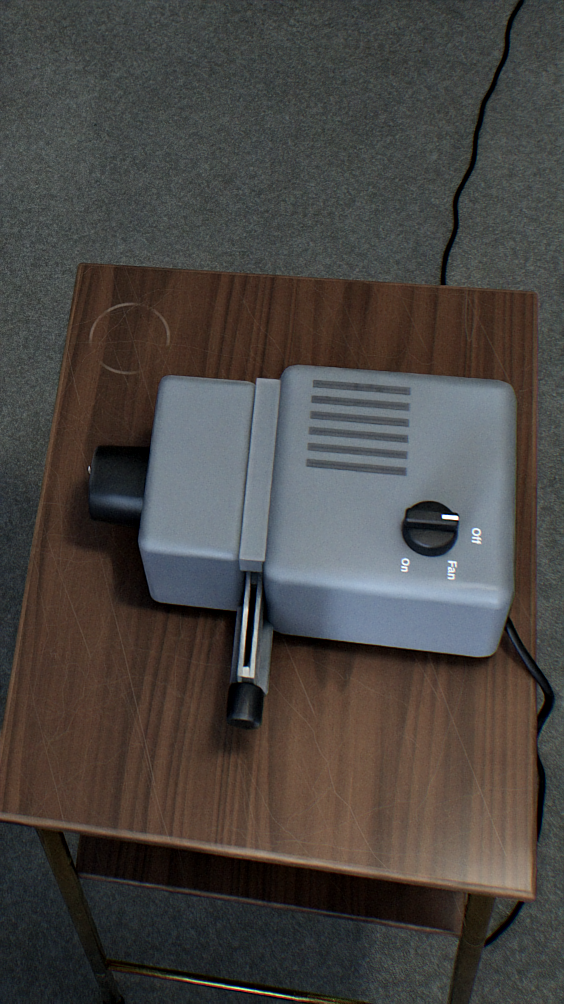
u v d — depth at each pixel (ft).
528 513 3.644
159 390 3.517
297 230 7.513
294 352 3.931
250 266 7.458
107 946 6.115
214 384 3.494
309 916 6.057
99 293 4.098
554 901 5.957
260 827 3.402
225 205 7.642
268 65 8.004
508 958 5.889
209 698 3.550
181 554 3.333
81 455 3.884
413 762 3.419
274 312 3.993
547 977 5.841
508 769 3.384
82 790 3.496
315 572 3.234
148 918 6.140
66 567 3.750
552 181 7.430
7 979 6.114
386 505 3.275
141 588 3.697
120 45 8.212
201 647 3.608
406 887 4.174
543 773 6.159
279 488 3.334
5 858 6.328
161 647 3.622
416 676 3.505
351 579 3.218
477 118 7.661
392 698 3.490
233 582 3.419
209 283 4.062
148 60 8.137
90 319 4.065
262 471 3.378
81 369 3.999
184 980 5.245
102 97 8.068
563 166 7.460
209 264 7.497
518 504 3.658
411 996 5.877
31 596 3.729
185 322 4.018
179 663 3.598
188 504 3.367
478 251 7.312
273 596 3.337
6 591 6.864
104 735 3.546
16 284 7.608
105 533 3.776
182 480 3.395
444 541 3.173
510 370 3.820
